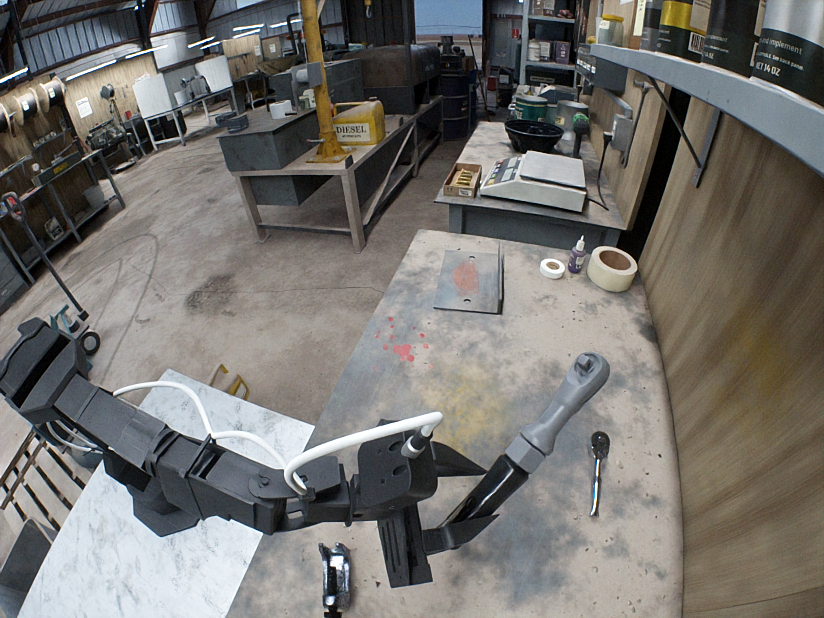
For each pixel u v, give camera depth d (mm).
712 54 207
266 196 2400
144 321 2031
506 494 309
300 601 333
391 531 257
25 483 1034
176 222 3094
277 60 5247
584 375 323
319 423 518
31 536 603
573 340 614
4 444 1114
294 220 2837
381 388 561
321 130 2031
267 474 239
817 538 142
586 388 312
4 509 908
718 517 294
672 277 573
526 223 1065
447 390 554
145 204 3648
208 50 9741
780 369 256
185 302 2147
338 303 2055
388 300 710
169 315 2060
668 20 270
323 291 2141
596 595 318
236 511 224
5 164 2171
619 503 400
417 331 647
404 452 200
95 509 487
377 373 583
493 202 1001
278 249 2524
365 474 217
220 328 1949
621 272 675
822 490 158
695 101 463
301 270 2312
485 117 5159
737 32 173
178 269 2451
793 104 71
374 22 8551
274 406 1562
